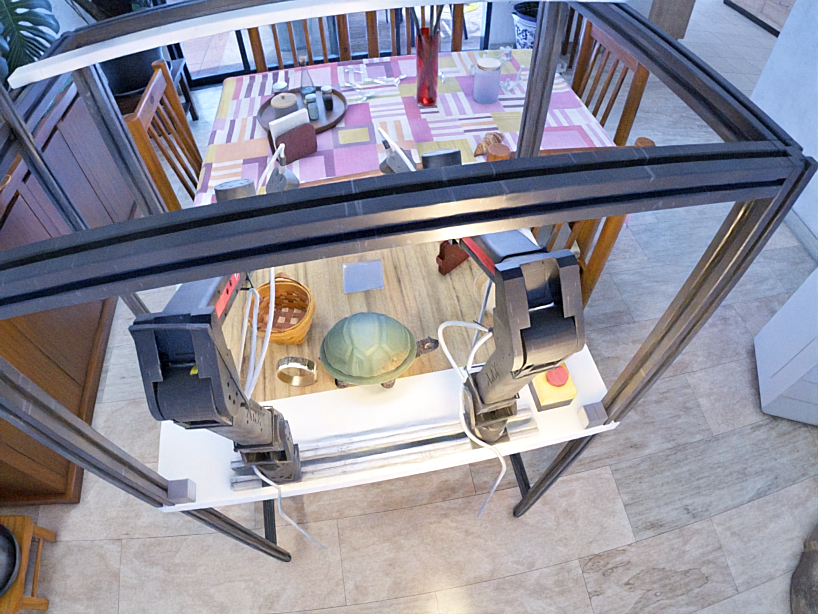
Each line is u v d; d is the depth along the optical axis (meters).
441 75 1.884
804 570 1.298
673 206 0.367
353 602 1.420
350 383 0.853
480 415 0.761
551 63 0.826
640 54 0.534
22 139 0.471
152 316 0.440
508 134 1.636
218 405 0.448
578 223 1.444
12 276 0.294
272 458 0.711
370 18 2.043
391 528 1.567
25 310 0.318
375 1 0.540
